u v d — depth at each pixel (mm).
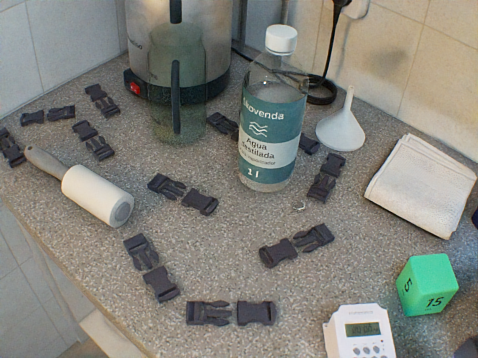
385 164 692
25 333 1137
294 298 549
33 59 788
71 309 1195
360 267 585
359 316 474
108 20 888
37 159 661
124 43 958
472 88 692
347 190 690
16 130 762
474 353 340
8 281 998
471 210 665
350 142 754
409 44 738
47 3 750
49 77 840
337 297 551
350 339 453
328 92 884
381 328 463
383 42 773
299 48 914
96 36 885
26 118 773
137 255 587
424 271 511
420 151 704
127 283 554
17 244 974
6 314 1040
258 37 974
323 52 878
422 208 614
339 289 560
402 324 520
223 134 774
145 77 790
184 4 679
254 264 586
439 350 489
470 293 550
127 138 757
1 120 781
